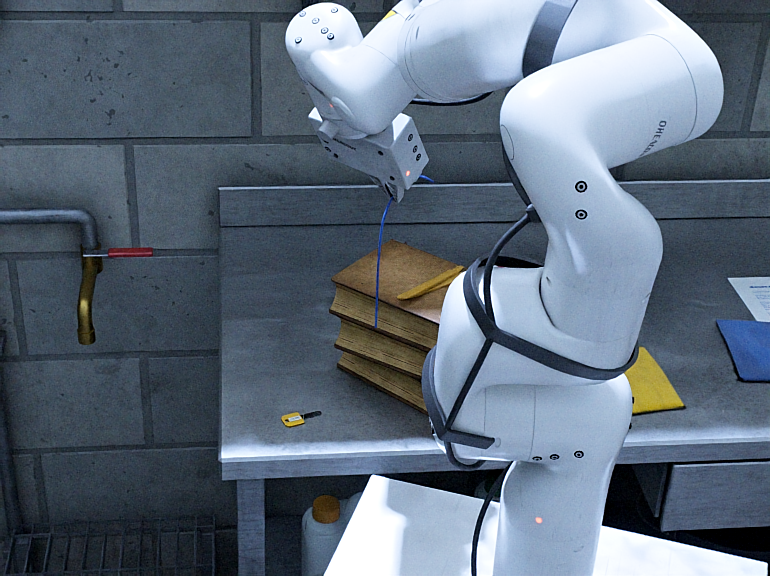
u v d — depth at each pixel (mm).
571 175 838
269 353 1667
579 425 1036
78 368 2128
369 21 1869
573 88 852
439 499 1378
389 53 1171
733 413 1591
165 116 1907
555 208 857
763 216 2074
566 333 953
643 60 875
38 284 2036
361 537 1320
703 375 1663
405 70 1046
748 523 1622
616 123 858
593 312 925
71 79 1860
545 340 955
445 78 997
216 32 1848
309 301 1786
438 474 2342
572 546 1106
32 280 2031
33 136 1900
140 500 2291
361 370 1626
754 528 2141
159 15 1829
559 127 839
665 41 891
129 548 2351
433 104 1264
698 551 1322
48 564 2194
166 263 2042
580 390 1040
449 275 1578
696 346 1724
